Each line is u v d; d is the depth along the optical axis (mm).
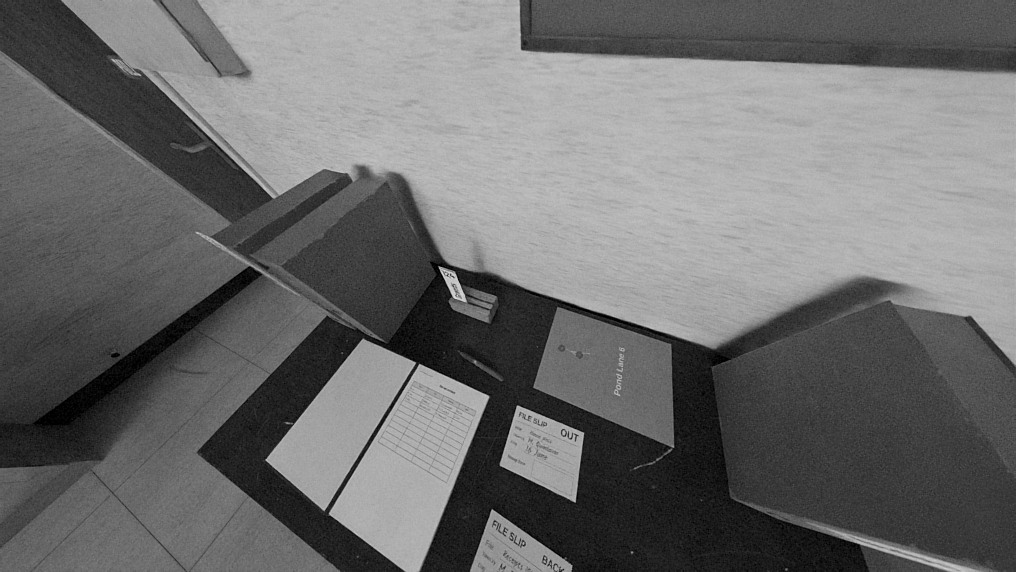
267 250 346
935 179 223
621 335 571
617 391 495
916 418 225
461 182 456
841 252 300
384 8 286
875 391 257
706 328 511
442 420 460
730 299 425
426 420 461
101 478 1020
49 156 956
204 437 1102
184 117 674
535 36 242
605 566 352
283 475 421
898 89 193
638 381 506
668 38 211
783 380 358
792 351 357
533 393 500
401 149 450
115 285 1173
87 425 1146
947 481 200
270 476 428
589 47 233
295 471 423
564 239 468
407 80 343
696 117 254
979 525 182
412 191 534
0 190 893
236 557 868
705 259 382
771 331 446
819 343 325
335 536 379
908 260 279
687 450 434
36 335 1027
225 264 1522
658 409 473
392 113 396
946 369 223
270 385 525
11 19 625
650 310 537
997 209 222
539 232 480
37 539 911
